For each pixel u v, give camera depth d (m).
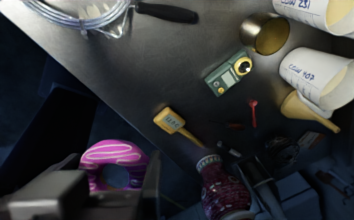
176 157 0.654
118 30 0.374
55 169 0.206
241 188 0.555
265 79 0.533
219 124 0.602
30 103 1.334
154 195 0.153
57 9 0.333
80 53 0.384
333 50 0.515
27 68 1.194
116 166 1.931
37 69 1.210
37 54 1.159
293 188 1.406
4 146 1.498
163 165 2.092
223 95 0.534
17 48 1.117
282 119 0.657
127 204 0.130
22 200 0.106
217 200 0.537
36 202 0.105
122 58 0.409
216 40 0.432
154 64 0.433
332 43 0.504
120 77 0.434
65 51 0.376
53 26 0.346
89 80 0.422
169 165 2.116
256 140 0.698
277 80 0.545
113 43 0.387
